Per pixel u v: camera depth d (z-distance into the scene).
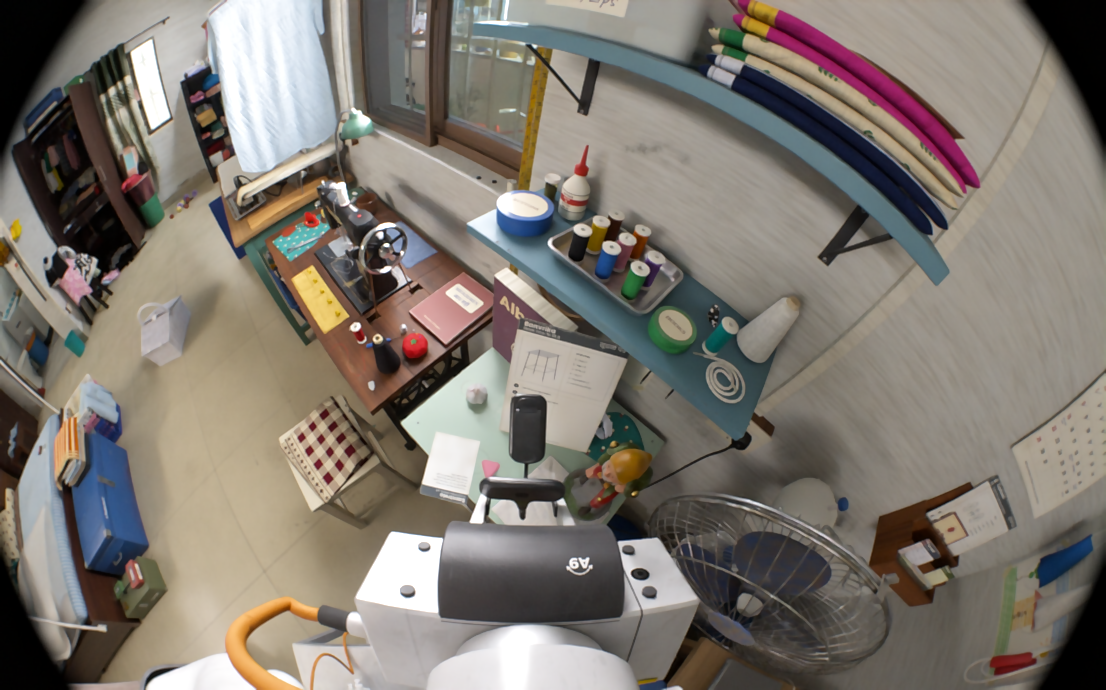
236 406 1.242
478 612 0.089
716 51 0.169
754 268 0.425
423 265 0.936
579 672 0.065
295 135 0.842
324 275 0.859
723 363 0.417
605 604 0.094
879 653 0.347
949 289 0.211
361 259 0.624
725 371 0.409
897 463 0.372
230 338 1.425
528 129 0.489
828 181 0.279
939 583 0.266
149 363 1.152
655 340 0.413
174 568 0.675
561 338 0.604
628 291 0.428
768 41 0.135
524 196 0.498
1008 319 0.142
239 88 0.523
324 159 1.071
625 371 0.779
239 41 0.393
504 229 0.487
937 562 0.296
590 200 0.552
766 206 0.359
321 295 0.818
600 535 0.115
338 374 1.477
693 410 0.697
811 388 0.456
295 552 0.990
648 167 0.441
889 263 0.270
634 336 0.419
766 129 0.171
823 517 0.365
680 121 0.363
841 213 0.289
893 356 0.318
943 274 0.122
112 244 1.269
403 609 0.086
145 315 1.298
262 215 0.931
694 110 0.340
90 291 0.901
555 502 0.224
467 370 0.822
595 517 0.661
